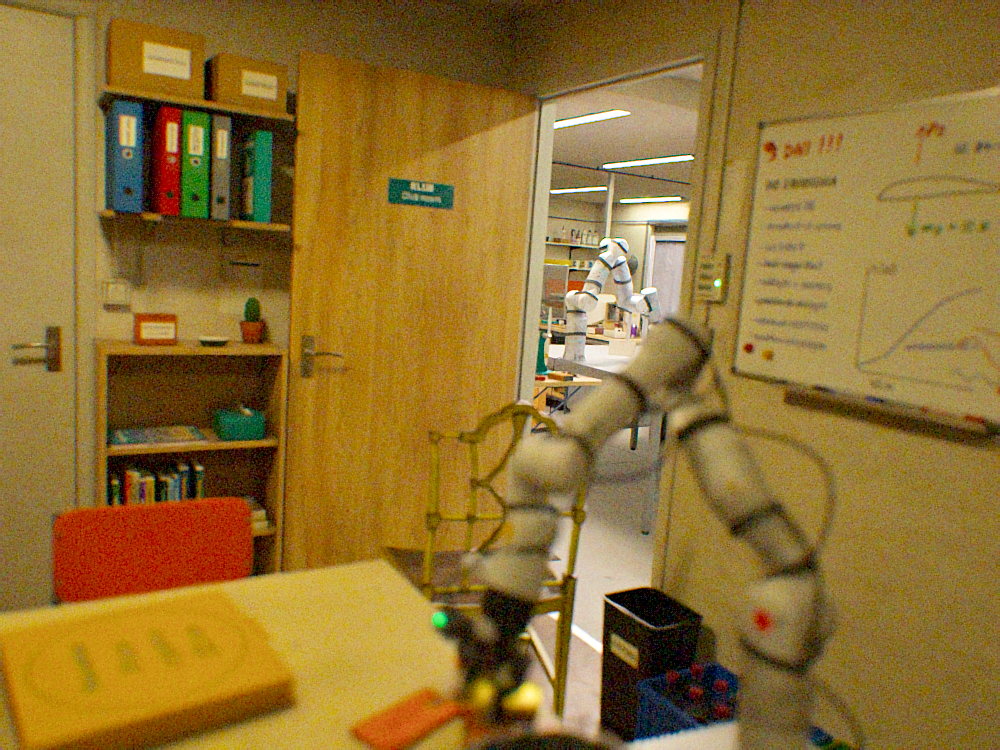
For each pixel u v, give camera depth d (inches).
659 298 235.47
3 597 102.61
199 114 94.61
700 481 44.33
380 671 48.23
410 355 118.50
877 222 73.38
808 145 79.73
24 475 101.68
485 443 127.33
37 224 98.14
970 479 66.86
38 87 96.00
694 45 93.04
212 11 104.57
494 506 130.06
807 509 80.86
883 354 73.00
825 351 78.29
